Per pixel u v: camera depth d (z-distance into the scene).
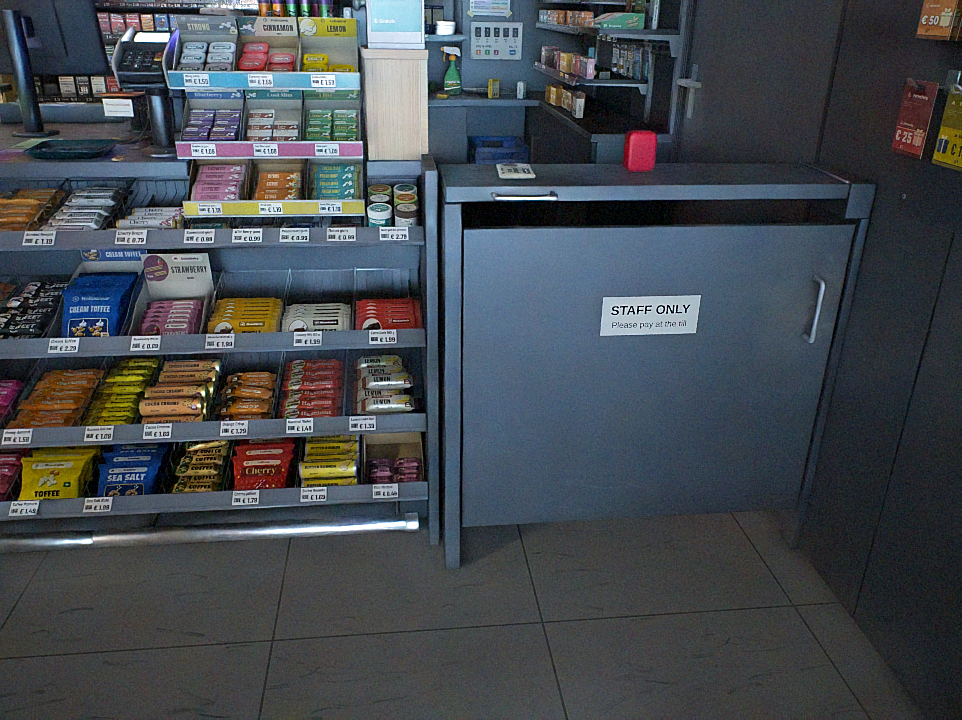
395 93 1.781
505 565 1.994
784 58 2.108
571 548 2.060
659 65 3.022
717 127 2.550
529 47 4.161
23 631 1.760
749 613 1.851
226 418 1.923
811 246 1.739
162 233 1.680
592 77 3.095
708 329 1.793
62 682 1.632
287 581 1.926
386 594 1.889
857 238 1.735
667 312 1.764
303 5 1.851
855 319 1.788
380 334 1.815
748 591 1.920
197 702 1.591
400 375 2.032
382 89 1.774
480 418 1.820
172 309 1.884
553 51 3.536
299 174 1.829
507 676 1.666
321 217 1.811
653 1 2.736
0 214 1.764
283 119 1.802
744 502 2.001
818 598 1.902
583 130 2.979
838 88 1.828
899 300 1.630
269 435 1.851
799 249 1.739
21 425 1.852
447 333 1.718
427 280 1.746
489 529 2.129
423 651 1.726
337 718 1.561
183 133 1.703
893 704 1.616
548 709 1.590
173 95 2.112
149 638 1.747
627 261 1.706
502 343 1.751
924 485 1.570
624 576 1.963
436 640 1.756
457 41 3.746
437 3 4.027
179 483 1.949
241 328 1.839
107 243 1.658
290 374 2.099
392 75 1.765
